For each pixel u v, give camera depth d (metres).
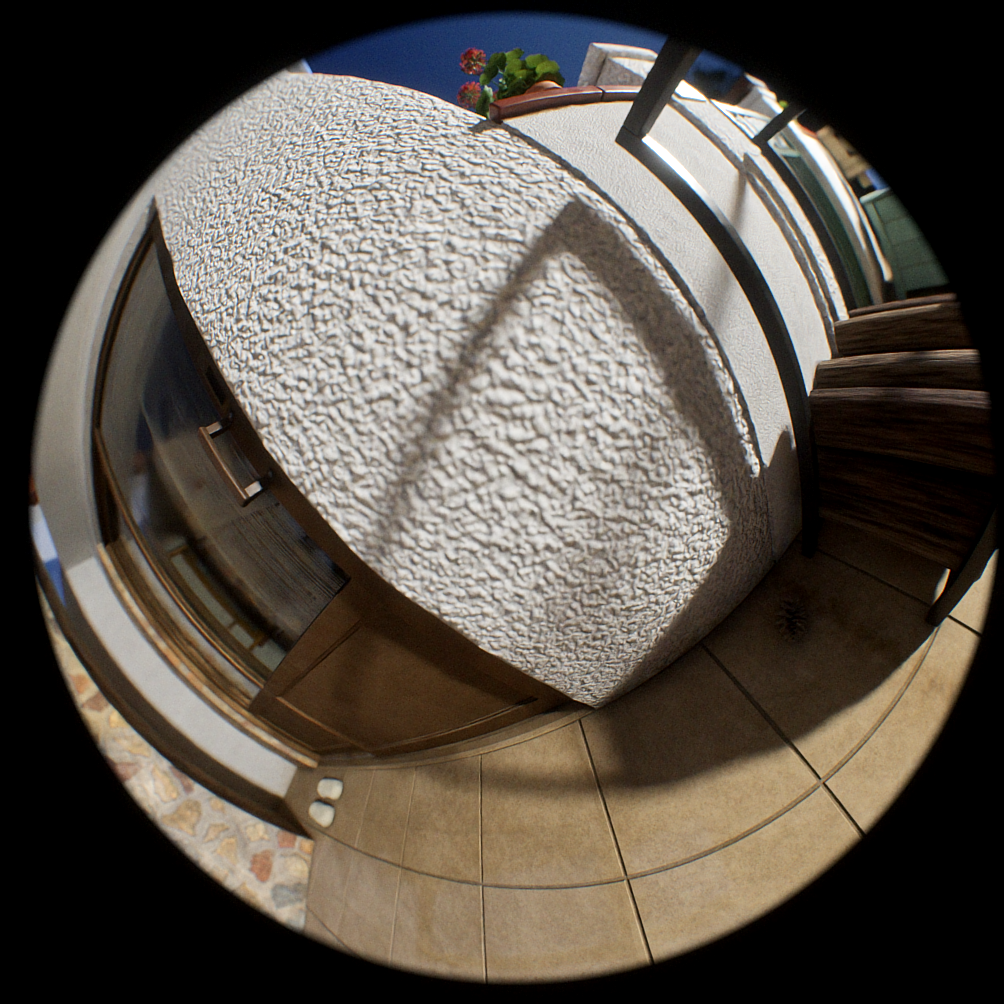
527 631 0.289
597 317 0.188
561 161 0.119
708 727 0.215
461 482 0.226
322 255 0.137
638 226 0.152
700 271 0.165
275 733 0.608
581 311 0.186
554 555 0.257
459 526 0.238
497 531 0.243
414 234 0.146
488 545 0.247
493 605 0.270
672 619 0.318
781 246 0.133
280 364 0.168
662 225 0.147
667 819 0.127
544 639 0.298
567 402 0.211
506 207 0.143
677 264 0.164
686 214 0.138
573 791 0.250
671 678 0.334
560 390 0.207
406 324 0.177
